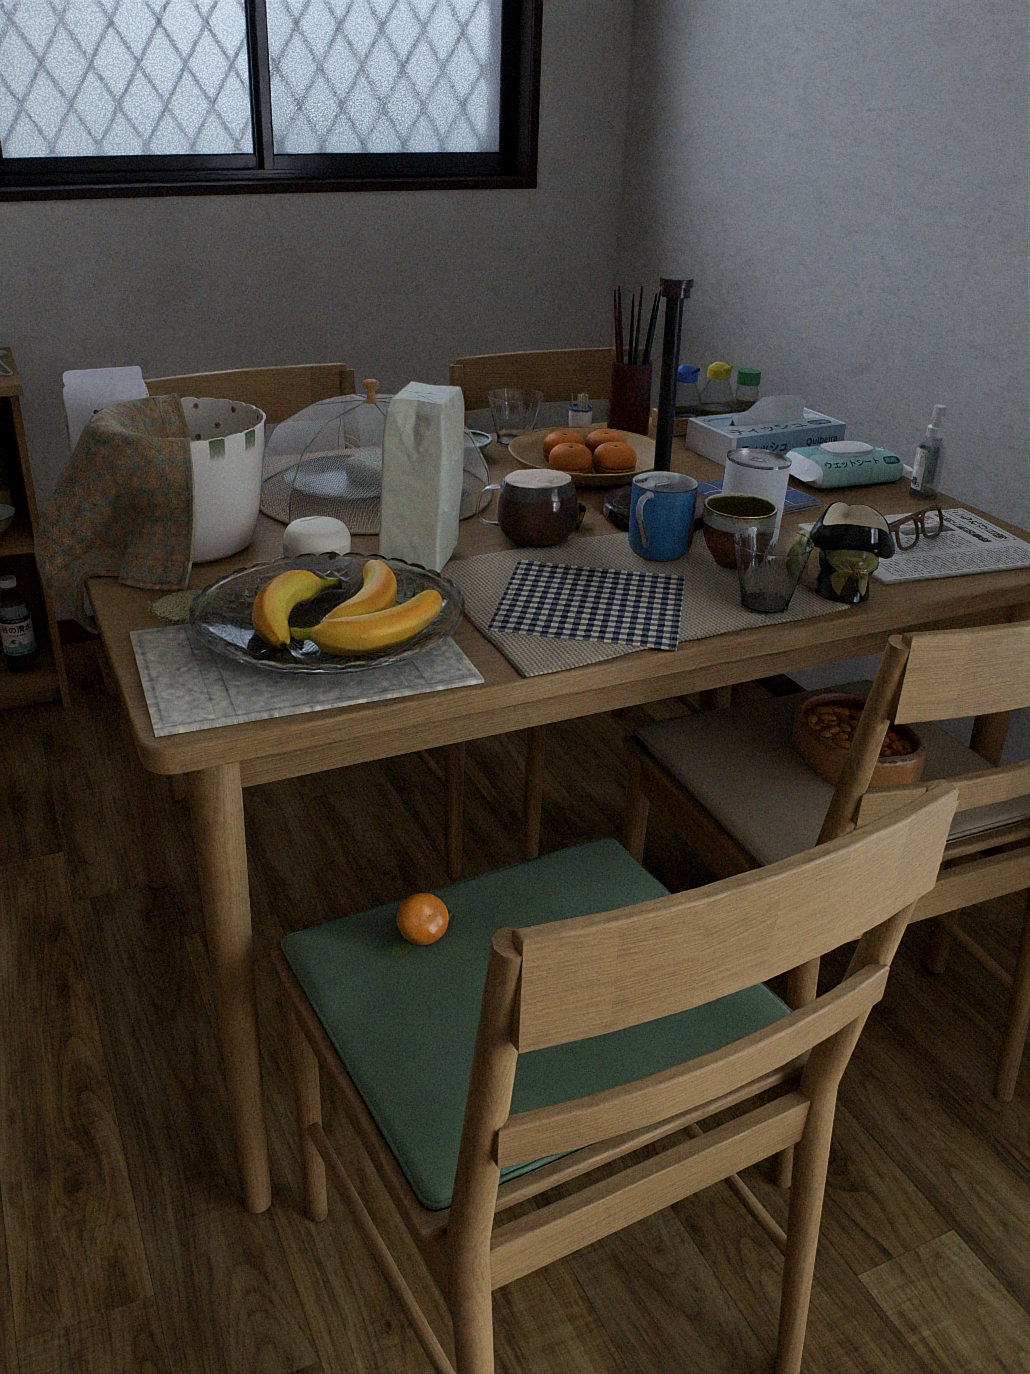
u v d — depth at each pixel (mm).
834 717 1535
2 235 2293
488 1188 843
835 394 2241
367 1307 1293
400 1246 1363
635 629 1246
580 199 2771
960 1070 1629
